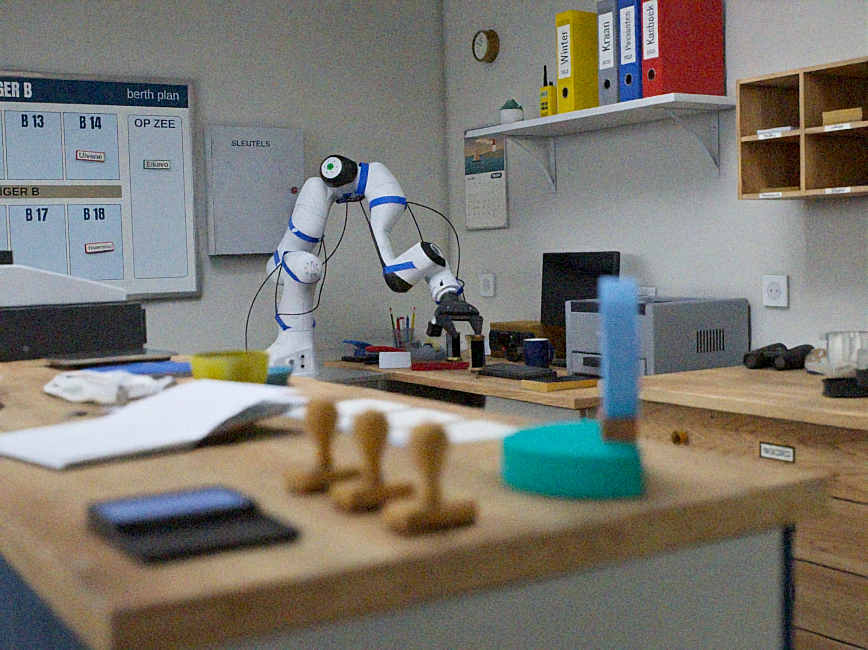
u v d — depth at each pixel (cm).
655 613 86.4
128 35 380.4
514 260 413.5
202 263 397.5
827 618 216.9
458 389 328.5
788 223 305.5
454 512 80.1
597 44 343.4
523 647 80.0
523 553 78.4
